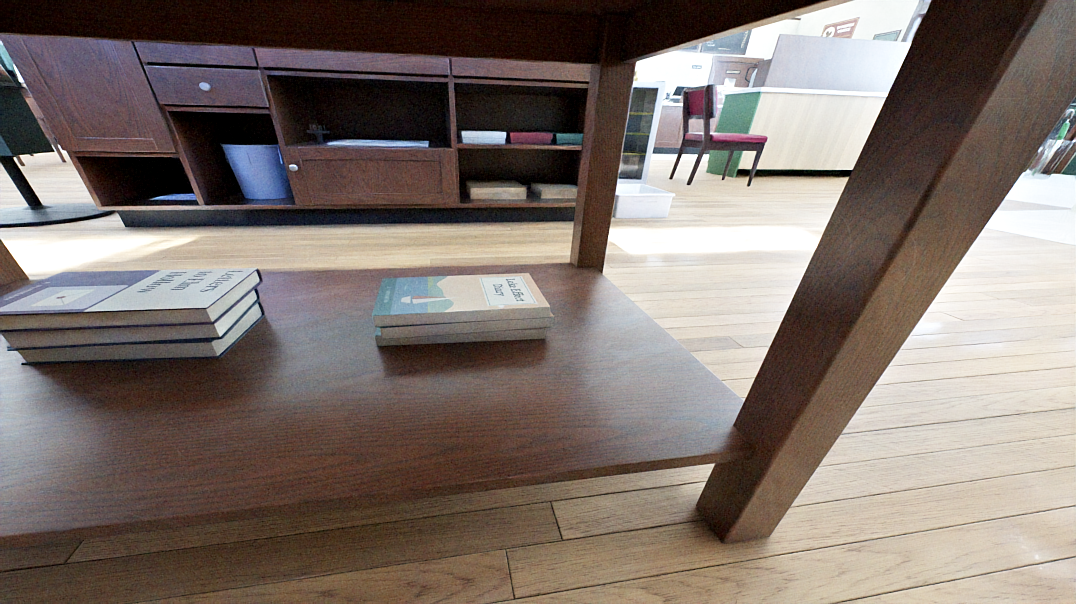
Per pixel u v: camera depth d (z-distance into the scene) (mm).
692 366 555
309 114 1987
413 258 1452
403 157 1700
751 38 8870
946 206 260
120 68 1402
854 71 3634
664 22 568
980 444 654
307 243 1590
